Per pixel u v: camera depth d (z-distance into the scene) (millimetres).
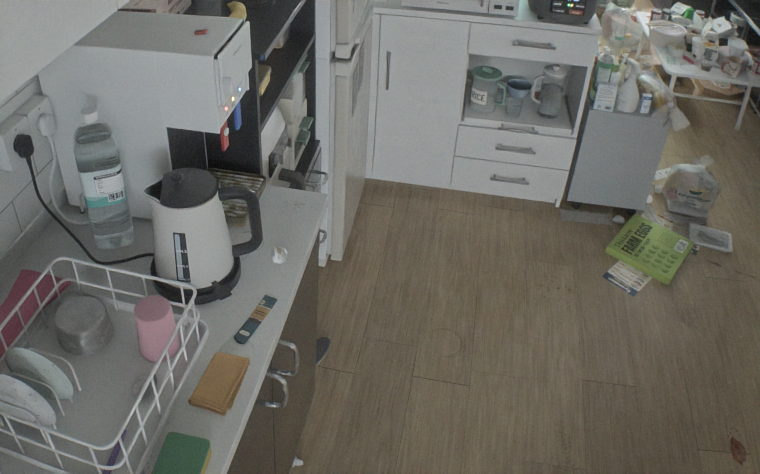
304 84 2006
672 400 1791
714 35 3230
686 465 1589
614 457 1666
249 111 1470
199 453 913
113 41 1262
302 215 1428
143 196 1412
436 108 2637
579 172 2548
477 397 1929
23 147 1248
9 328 1175
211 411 1010
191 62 1190
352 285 2415
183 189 1163
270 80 1700
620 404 1819
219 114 1251
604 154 2467
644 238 2408
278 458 1468
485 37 2408
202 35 1254
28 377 985
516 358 2040
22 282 1282
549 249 2471
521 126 2546
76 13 902
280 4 1622
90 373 1087
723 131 3066
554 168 2587
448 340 2143
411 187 2904
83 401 1036
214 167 1590
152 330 1064
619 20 4000
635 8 4595
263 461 1301
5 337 1155
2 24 752
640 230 2451
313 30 1940
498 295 2294
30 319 1127
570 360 1999
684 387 1823
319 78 2067
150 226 1433
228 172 1525
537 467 1687
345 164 2207
